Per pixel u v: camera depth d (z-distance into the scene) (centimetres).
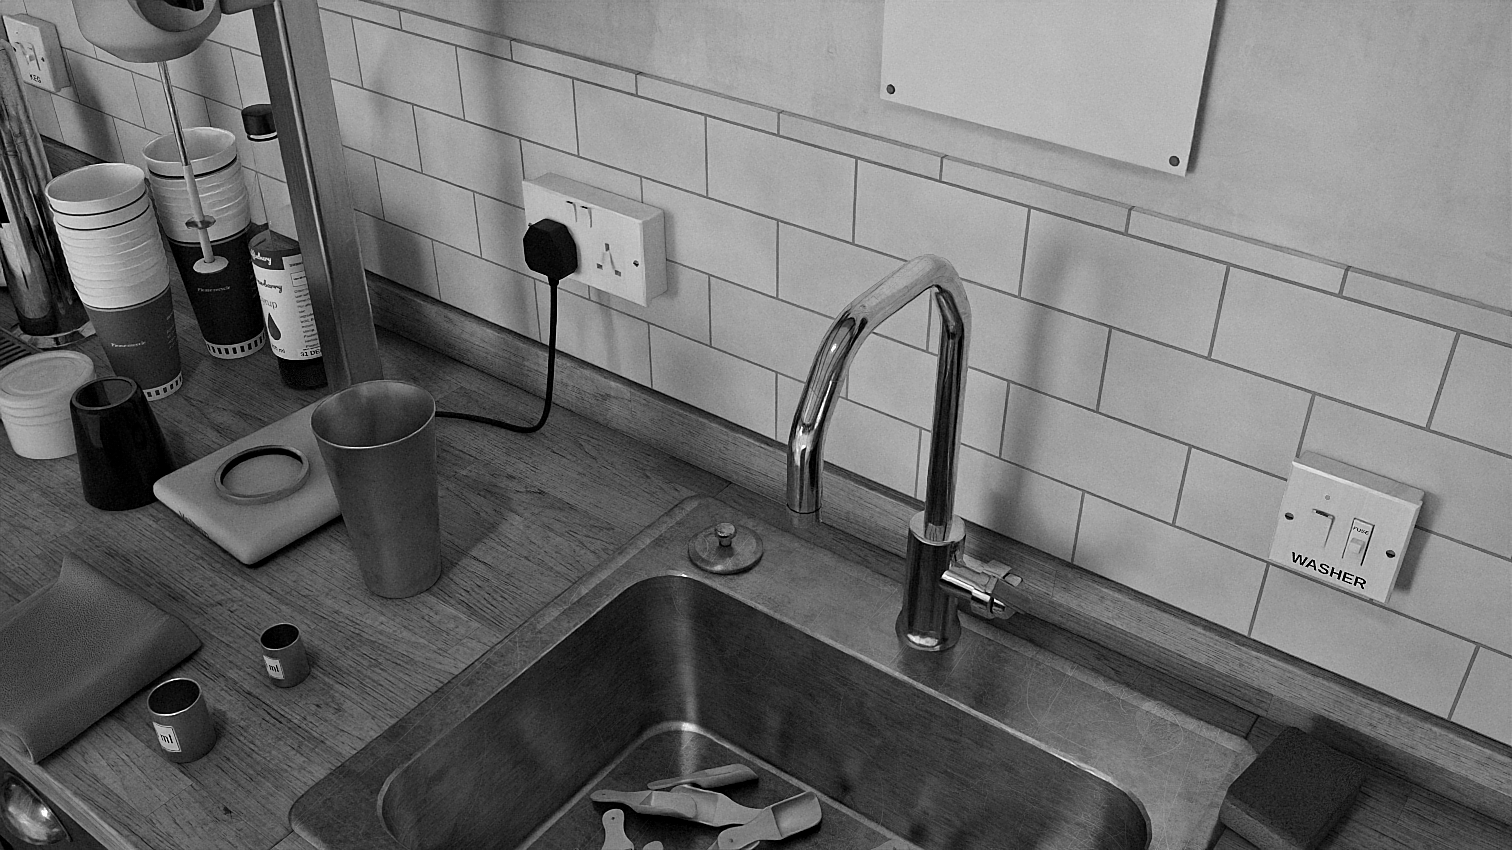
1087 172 97.3
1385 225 86.4
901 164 105.6
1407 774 101.8
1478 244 83.5
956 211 104.5
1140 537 108.2
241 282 147.7
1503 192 81.2
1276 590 102.8
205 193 140.2
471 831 112.4
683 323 128.7
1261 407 96.6
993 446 113.0
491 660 112.6
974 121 99.7
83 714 105.1
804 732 121.2
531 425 141.4
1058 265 101.3
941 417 102.8
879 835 119.4
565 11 120.5
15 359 147.6
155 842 97.7
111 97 173.6
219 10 104.8
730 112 113.4
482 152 134.7
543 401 145.1
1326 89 84.7
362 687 110.5
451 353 151.7
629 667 124.4
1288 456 97.1
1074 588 113.2
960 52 97.8
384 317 156.5
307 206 120.6
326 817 99.3
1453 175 82.5
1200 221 93.8
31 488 132.5
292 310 141.1
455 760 108.2
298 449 132.7
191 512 125.1
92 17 99.7
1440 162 82.6
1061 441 108.6
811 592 119.7
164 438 131.7
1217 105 89.4
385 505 112.4
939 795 114.1
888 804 118.4
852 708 116.2
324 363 131.6
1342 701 102.3
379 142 144.0
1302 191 88.6
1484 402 86.9
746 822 119.5
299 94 114.4
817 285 116.5
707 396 131.3
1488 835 98.0
